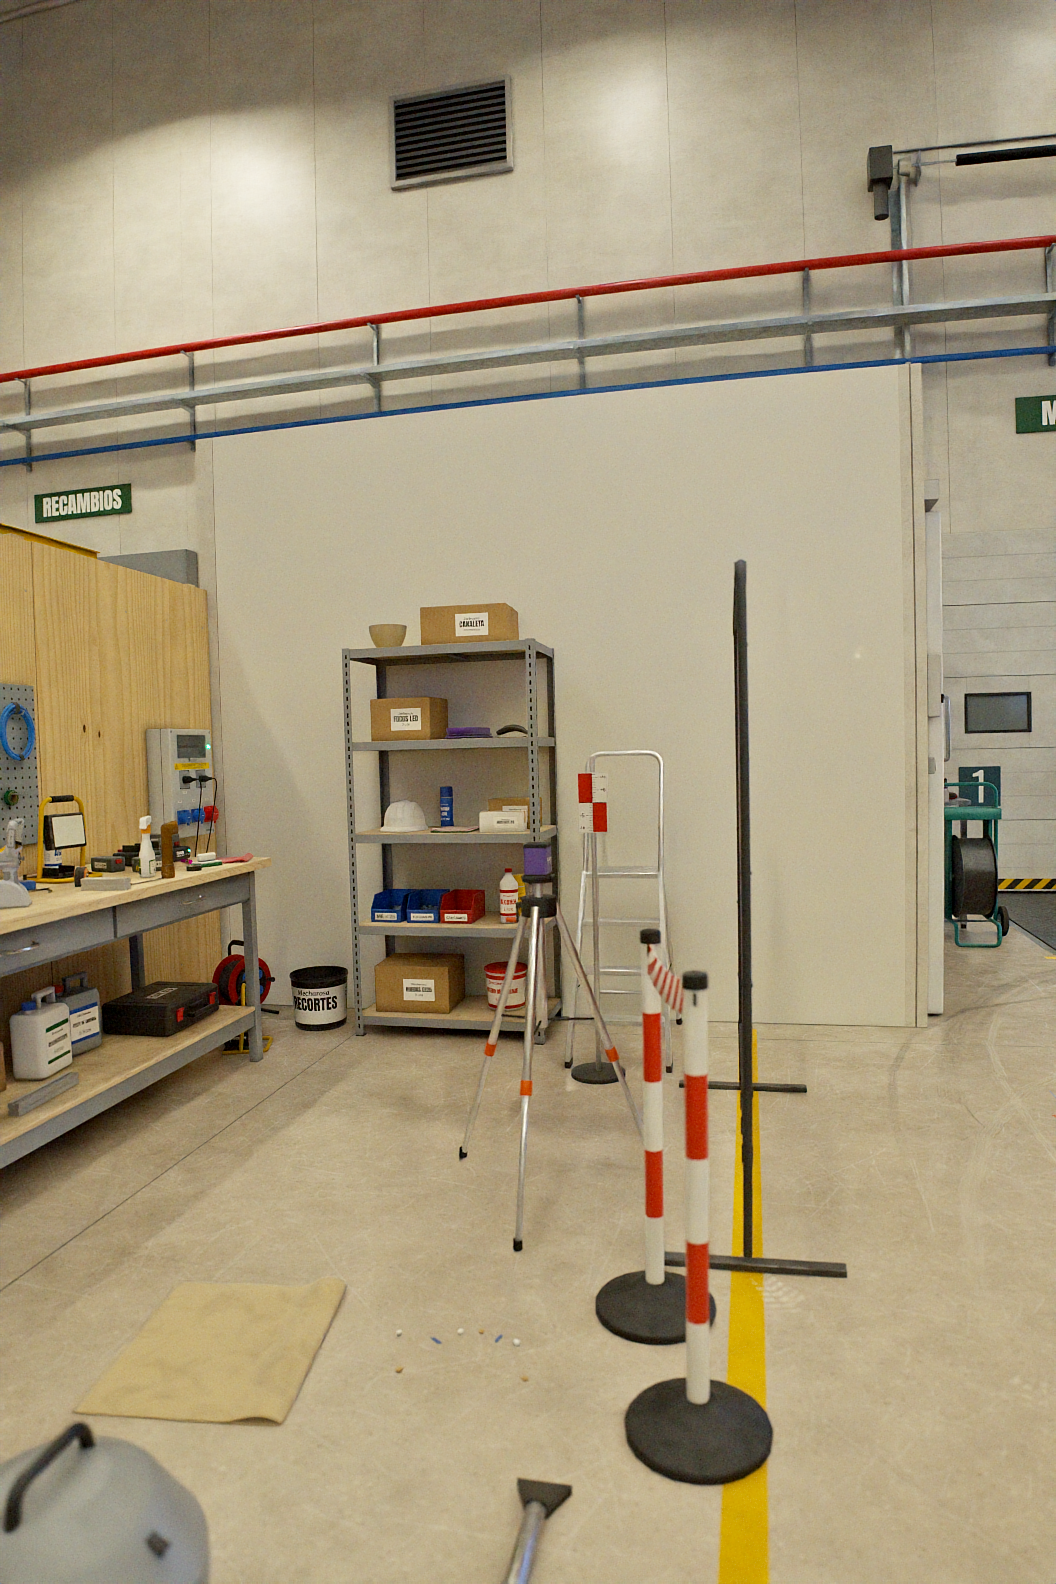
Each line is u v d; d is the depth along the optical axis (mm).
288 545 4878
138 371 9646
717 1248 2458
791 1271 2317
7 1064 3324
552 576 4585
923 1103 3408
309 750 4916
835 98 8017
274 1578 1454
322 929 4958
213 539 4971
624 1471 1679
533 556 4600
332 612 4845
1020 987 4962
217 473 4945
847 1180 2821
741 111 8198
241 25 9190
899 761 4283
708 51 8226
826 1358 1983
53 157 9741
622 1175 2911
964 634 7986
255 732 4978
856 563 4275
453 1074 3885
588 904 4638
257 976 4097
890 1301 2183
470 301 8677
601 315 8578
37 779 3721
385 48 8877
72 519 9912
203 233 9402
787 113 8113
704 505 4408
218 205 9349
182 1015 3715
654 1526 1549
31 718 3626
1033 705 7896
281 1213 2709
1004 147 7742
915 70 7857
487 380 8846
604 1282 2314
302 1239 2557
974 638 7970
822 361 8181
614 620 4532
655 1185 2154
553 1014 4478
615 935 4617
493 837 4250
